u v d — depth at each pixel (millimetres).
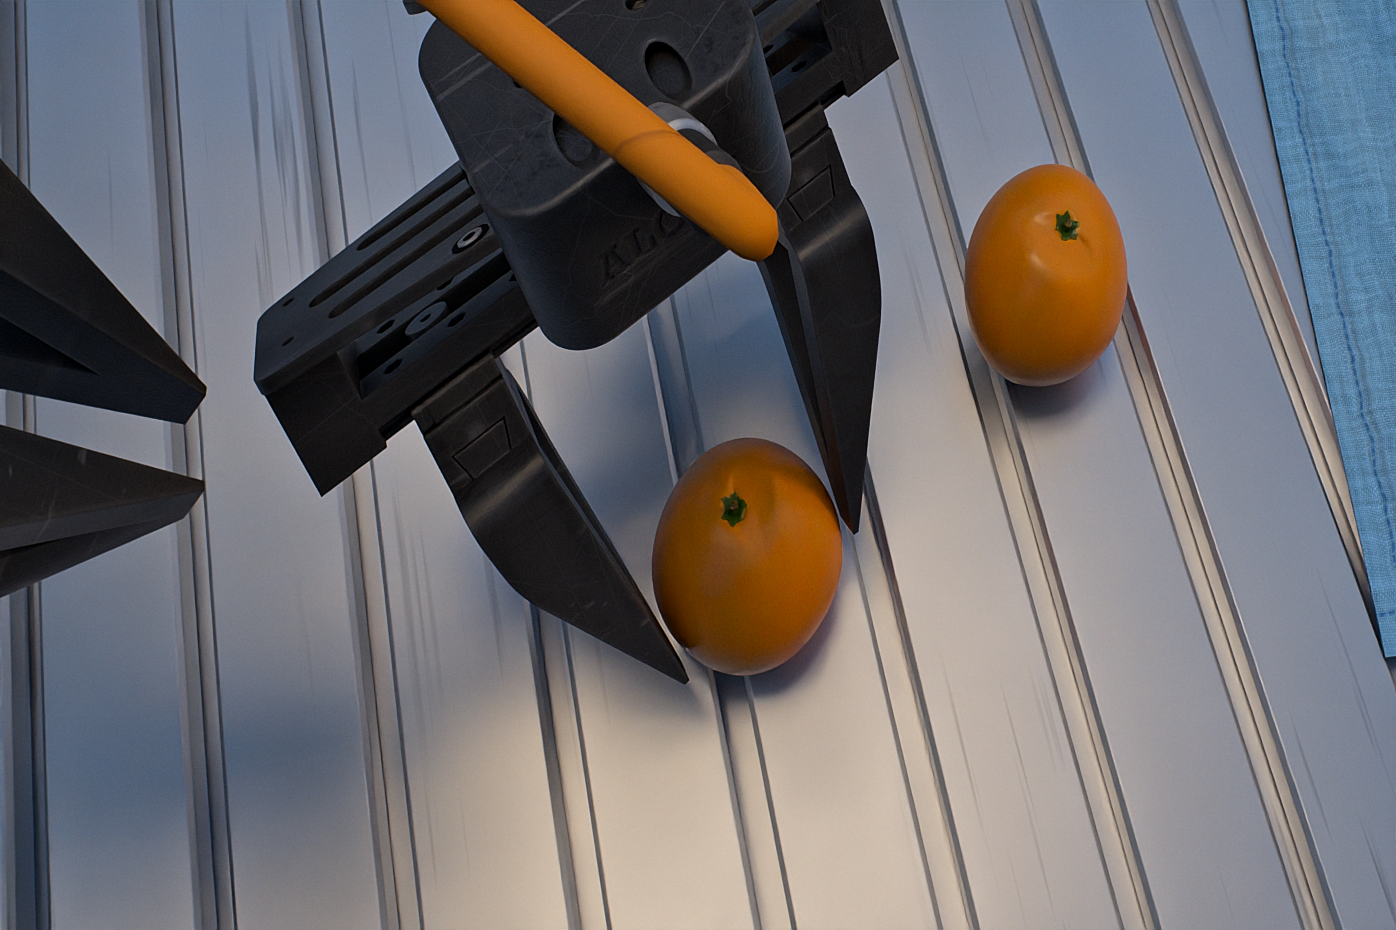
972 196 418
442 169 416
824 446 345
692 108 191
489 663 365
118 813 349
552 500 286
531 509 284
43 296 223
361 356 295
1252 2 443
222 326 396
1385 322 405
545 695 368
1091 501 385
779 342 399
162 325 397
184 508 244
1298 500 387
